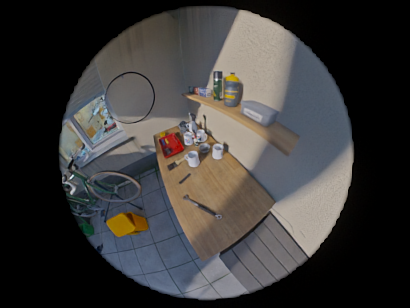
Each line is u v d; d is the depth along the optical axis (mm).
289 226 398
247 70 333
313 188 242
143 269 439
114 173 595
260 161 546
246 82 382
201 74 661
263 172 551
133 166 1366
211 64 502
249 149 601
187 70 817
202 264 608
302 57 107
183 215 471
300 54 105
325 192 181
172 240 824
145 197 1237
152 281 337
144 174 1555
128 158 1224
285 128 302
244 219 434
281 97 273
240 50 282
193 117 833
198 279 451
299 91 193
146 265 496
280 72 214
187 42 528
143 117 1031
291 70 173
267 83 292
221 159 766
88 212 748
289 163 355
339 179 121
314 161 228
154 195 1276
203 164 738
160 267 521
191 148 872
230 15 146
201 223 438
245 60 303
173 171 699
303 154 273
